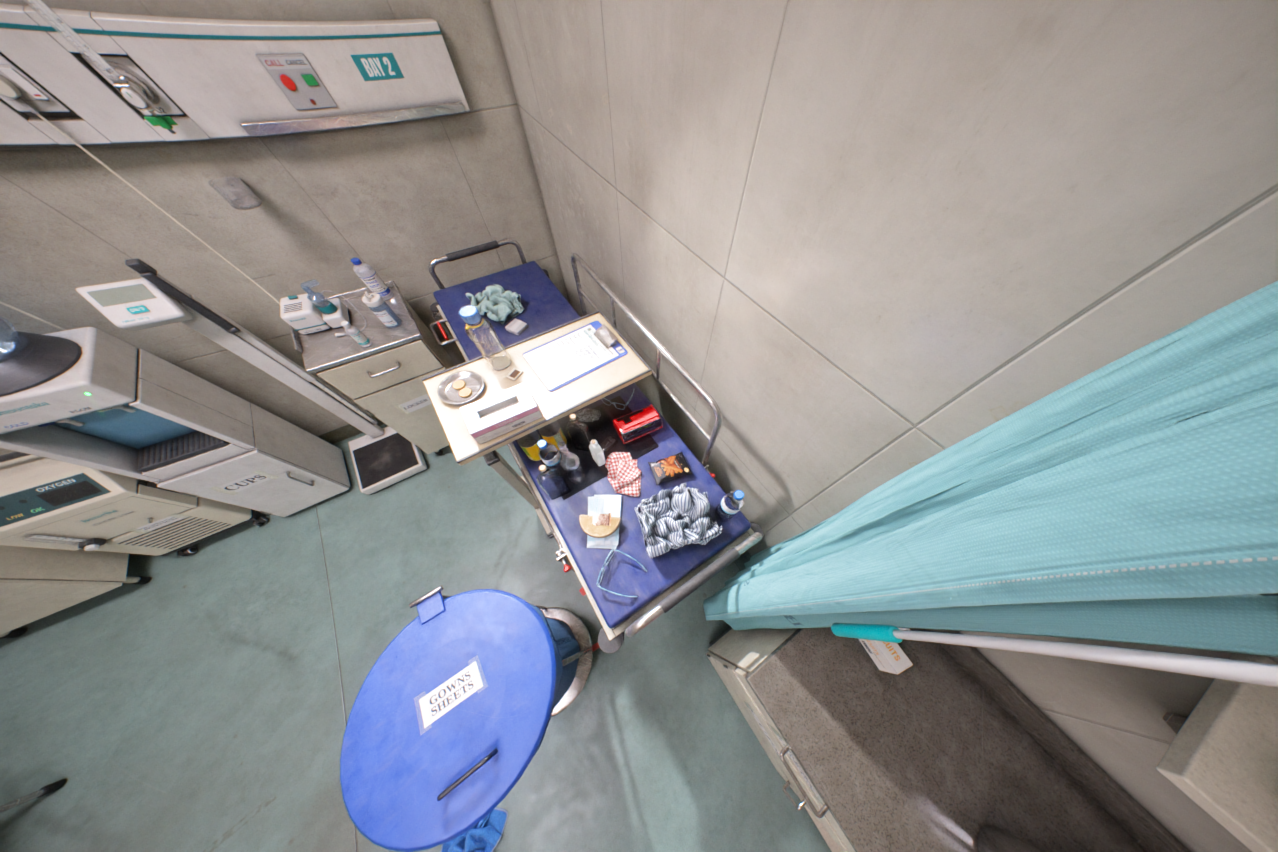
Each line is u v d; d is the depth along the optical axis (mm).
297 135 1197
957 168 426
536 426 998
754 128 609
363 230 1438
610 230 1246
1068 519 214
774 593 632
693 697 1455
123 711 1461
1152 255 354
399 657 787
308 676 1497
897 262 519
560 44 980
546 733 1394
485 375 1097
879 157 481
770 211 655
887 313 564
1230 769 386
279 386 1706
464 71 1281
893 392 621
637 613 980
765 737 1088
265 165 1209
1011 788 718
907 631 381
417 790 678
